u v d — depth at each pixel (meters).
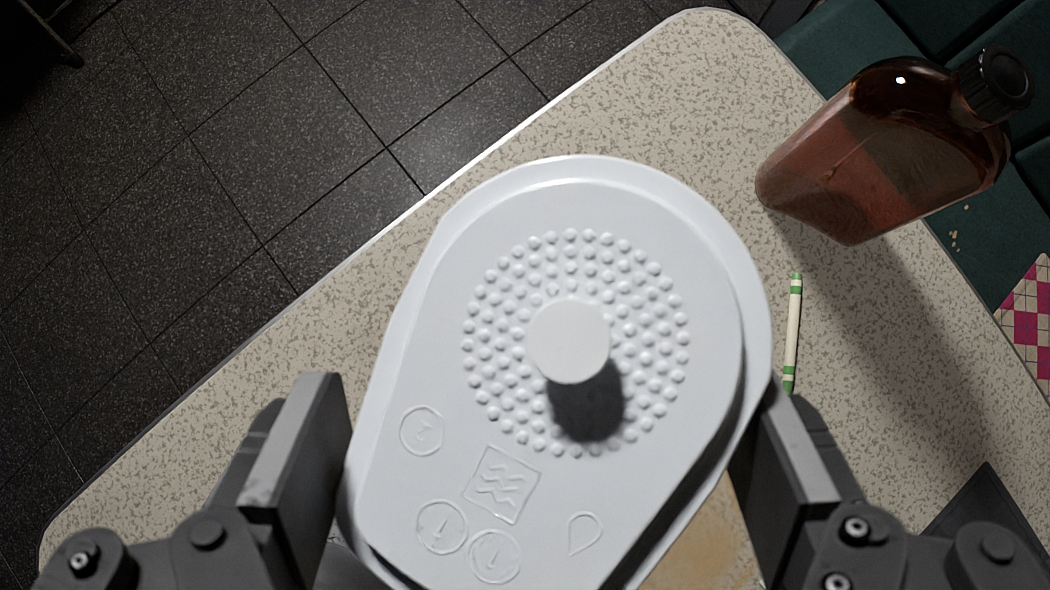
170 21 1.250
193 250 1.182
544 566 0.102
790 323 0.421
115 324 1.159
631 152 0.441
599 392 0.103
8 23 1.144
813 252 0.434
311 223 1.193
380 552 0.106
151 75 1.231
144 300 1.167
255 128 1.218
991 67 0.228
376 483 0.108
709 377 0.101
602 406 0.103
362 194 1.203
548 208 0.108
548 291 0.106
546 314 0.098
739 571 0.404
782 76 0.451
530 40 1.252
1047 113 0.651
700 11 0.457
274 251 1.185
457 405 0.107
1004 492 0.412
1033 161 0.713
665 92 0.447
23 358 1.144
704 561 0.404
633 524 0.100
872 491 0.412
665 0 1.272
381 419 0.109
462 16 1.257
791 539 0.090
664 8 1.269
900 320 0.429
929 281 0.433
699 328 0.102
